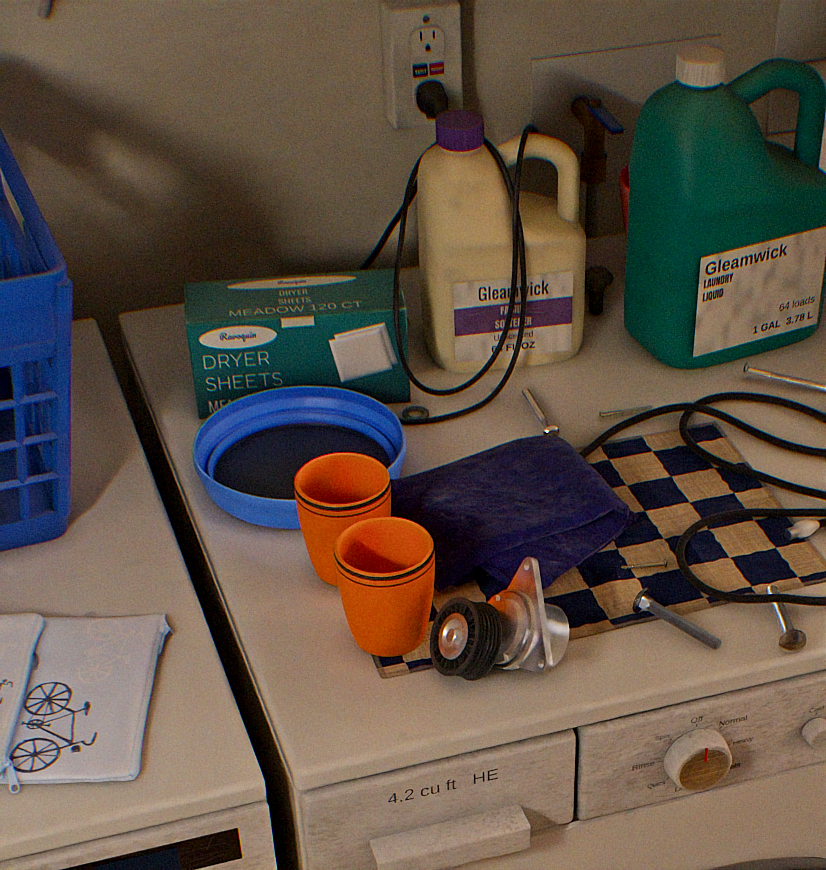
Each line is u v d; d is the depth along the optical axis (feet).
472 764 4.376
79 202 5.766
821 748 4.796
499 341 5.370
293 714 4.348
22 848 4.062
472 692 4.417
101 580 4.713
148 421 5.551
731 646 4.561
